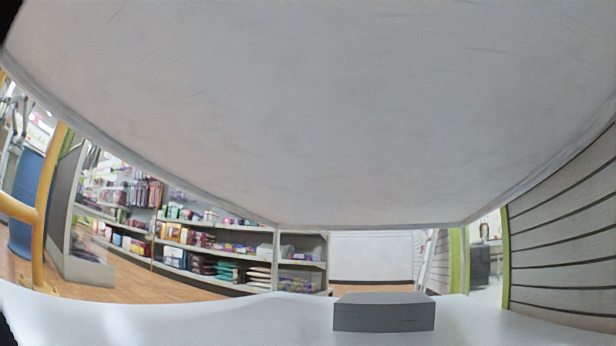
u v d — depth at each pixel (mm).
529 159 504
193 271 2242
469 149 490
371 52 269
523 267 716
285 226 1622
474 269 2566
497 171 598
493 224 4288
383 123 424
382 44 255
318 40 255
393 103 366
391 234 4713
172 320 472
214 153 565
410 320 626
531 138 407
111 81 264
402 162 581
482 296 2017
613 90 176
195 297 1663
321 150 539
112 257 2196
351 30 238
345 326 659
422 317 621
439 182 707
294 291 1990
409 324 622
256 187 828
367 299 762
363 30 237
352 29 237
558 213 511
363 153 545
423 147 500
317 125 441
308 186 790
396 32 235
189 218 2519
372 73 306
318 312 937
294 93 353
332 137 482
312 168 642
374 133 459
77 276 718
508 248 840
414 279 4103
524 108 320
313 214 1231
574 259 393
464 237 1354
